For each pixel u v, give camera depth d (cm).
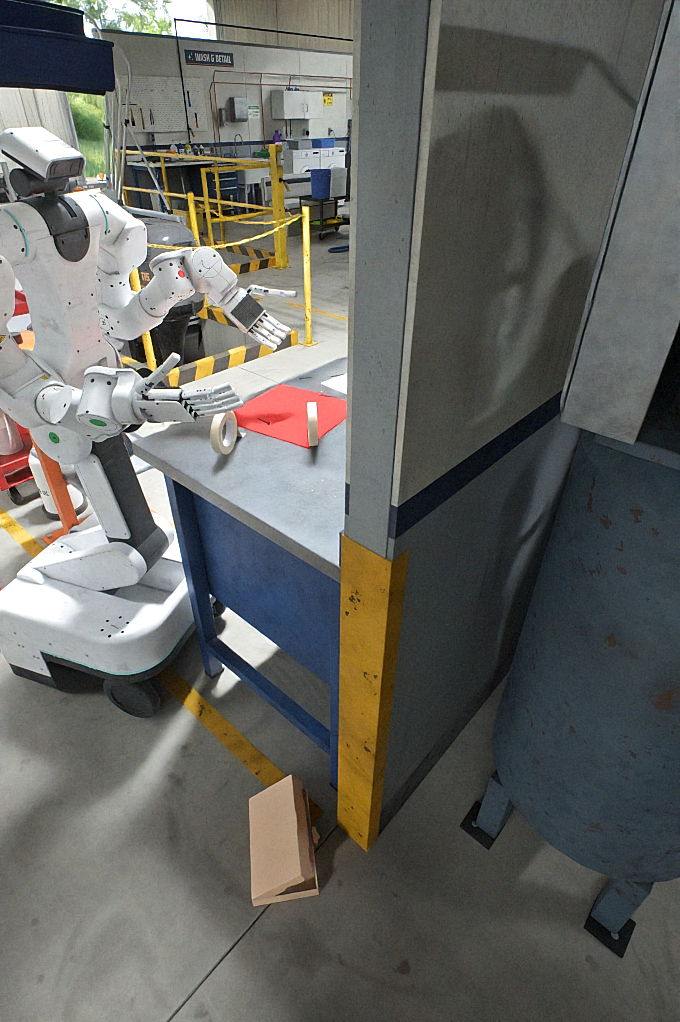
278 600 141.4
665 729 86.2
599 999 120.2
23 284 117.0
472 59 53.3
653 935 129.6
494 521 113.9
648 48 80.0
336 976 123.2
